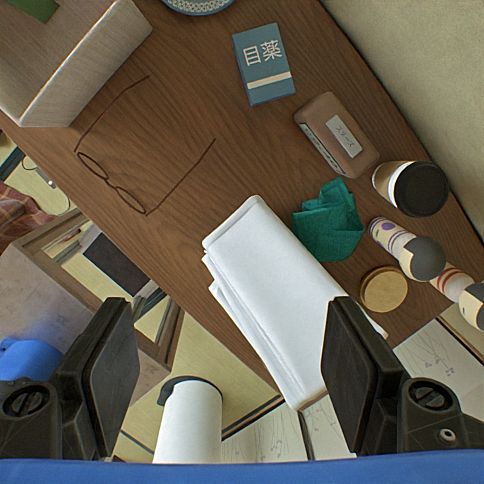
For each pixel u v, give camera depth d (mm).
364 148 375
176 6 366
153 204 459
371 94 423
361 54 415
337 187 452
